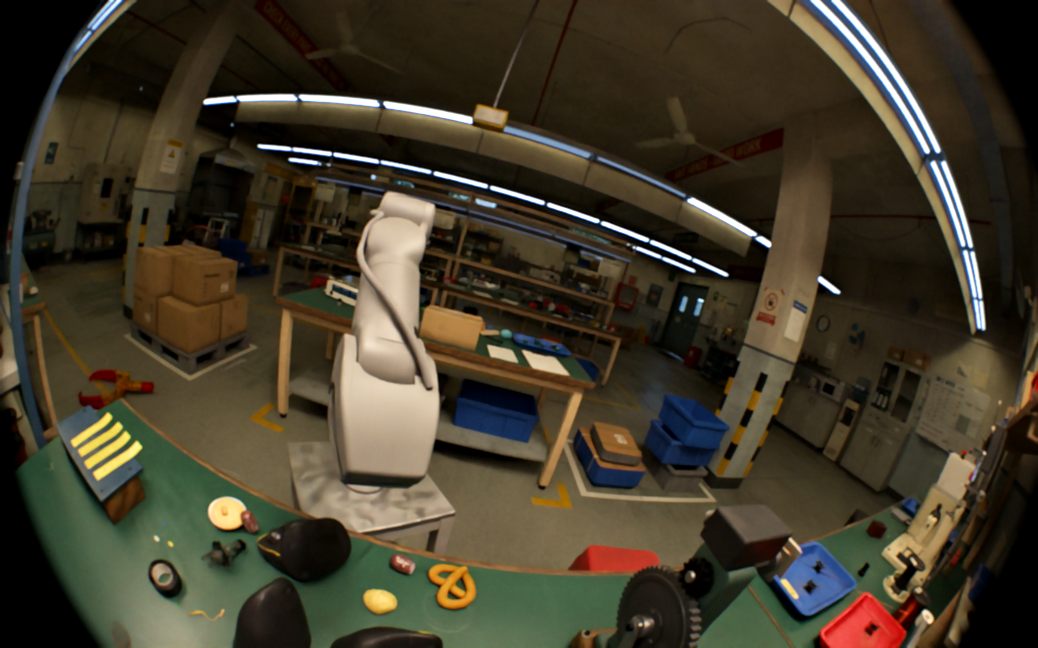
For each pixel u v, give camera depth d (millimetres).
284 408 1623
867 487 2537
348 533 430
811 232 1932
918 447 2042
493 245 9338
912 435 2219
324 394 1775
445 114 3080
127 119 1625
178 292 1496
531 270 4874
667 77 2389
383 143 6138
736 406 2328
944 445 1560
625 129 3826
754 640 314
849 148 1529
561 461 2277
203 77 1335
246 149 5456
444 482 1692
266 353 2272
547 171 3473
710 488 2291
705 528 251
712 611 208
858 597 328
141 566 125
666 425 2383
